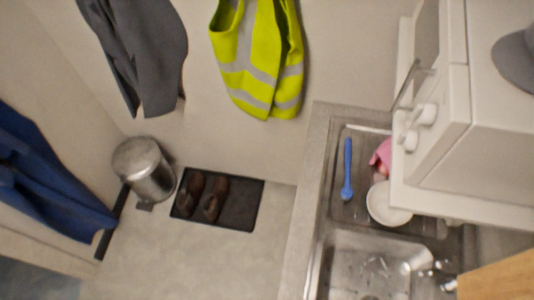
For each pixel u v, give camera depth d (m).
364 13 1.034
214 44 1.080
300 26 1.123
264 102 1.305
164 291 1.982
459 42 0.605
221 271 2.027
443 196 0.756
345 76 1.286
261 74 1.191
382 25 1.059
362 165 1.311
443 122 0.569
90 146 1.781
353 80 1.297
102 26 1.123
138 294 1.976
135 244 2.097
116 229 2.137
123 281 2.007
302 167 1.305
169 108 1.496
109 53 1.224
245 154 2.001
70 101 1.580
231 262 2.048
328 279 1.297
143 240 2.107
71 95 1.580
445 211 0.742
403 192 0.761
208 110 1.668
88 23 1.284
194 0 1.112
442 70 0.616
